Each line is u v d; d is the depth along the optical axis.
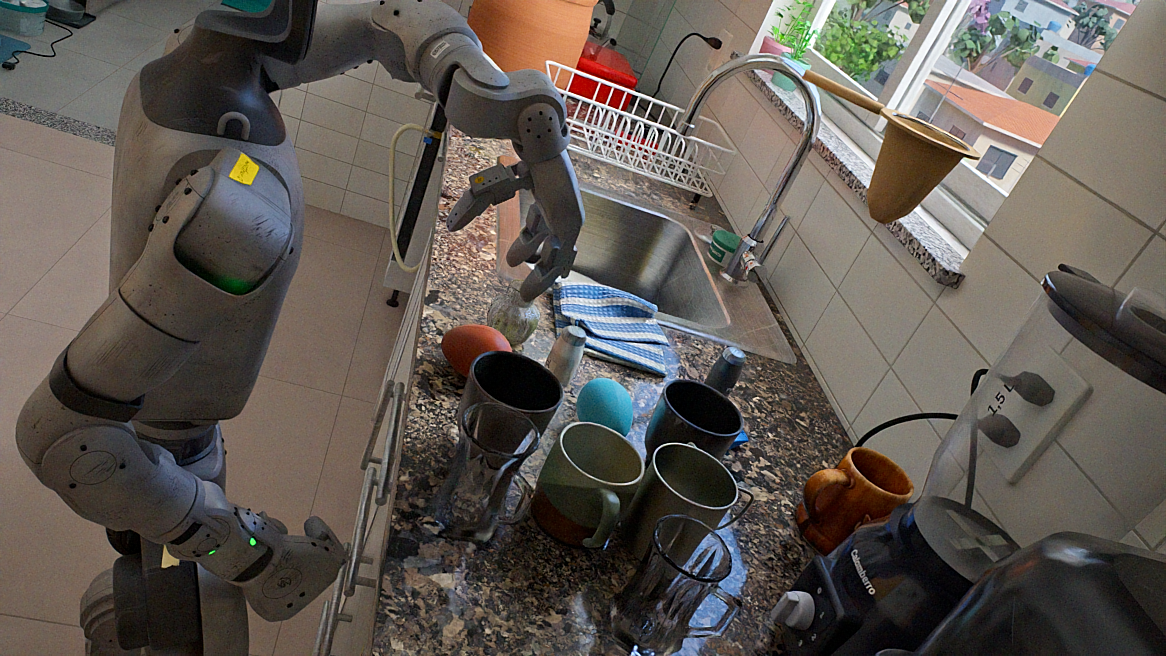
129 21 3.822
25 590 1.453
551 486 0.722
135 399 0.611
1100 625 0.391
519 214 1.312
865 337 1.131
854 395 1.119
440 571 0.664
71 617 1.444
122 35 3.656
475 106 0.696
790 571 0.826
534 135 0.728
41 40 3.313
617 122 1.996
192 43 0.630
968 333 0.945
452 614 0.633
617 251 1.582
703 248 1.488
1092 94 0.867
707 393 0.886
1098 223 0.815
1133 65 0.827
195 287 0.561
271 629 1.564
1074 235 0.839
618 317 1.117
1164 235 0.744
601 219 1.548
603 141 1.822
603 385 0.875
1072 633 0.394
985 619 0.434
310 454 1.975
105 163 2.721
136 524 0.636
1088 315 0.535
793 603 0.678
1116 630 0.388
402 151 2.918
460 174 1.365
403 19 0.756
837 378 1.168
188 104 0.618
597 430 0.769
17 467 1.652
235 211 0.563
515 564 0.699
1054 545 0.440
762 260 1.324
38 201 2.413
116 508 0.617
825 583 0.678
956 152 0.851
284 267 0.679
